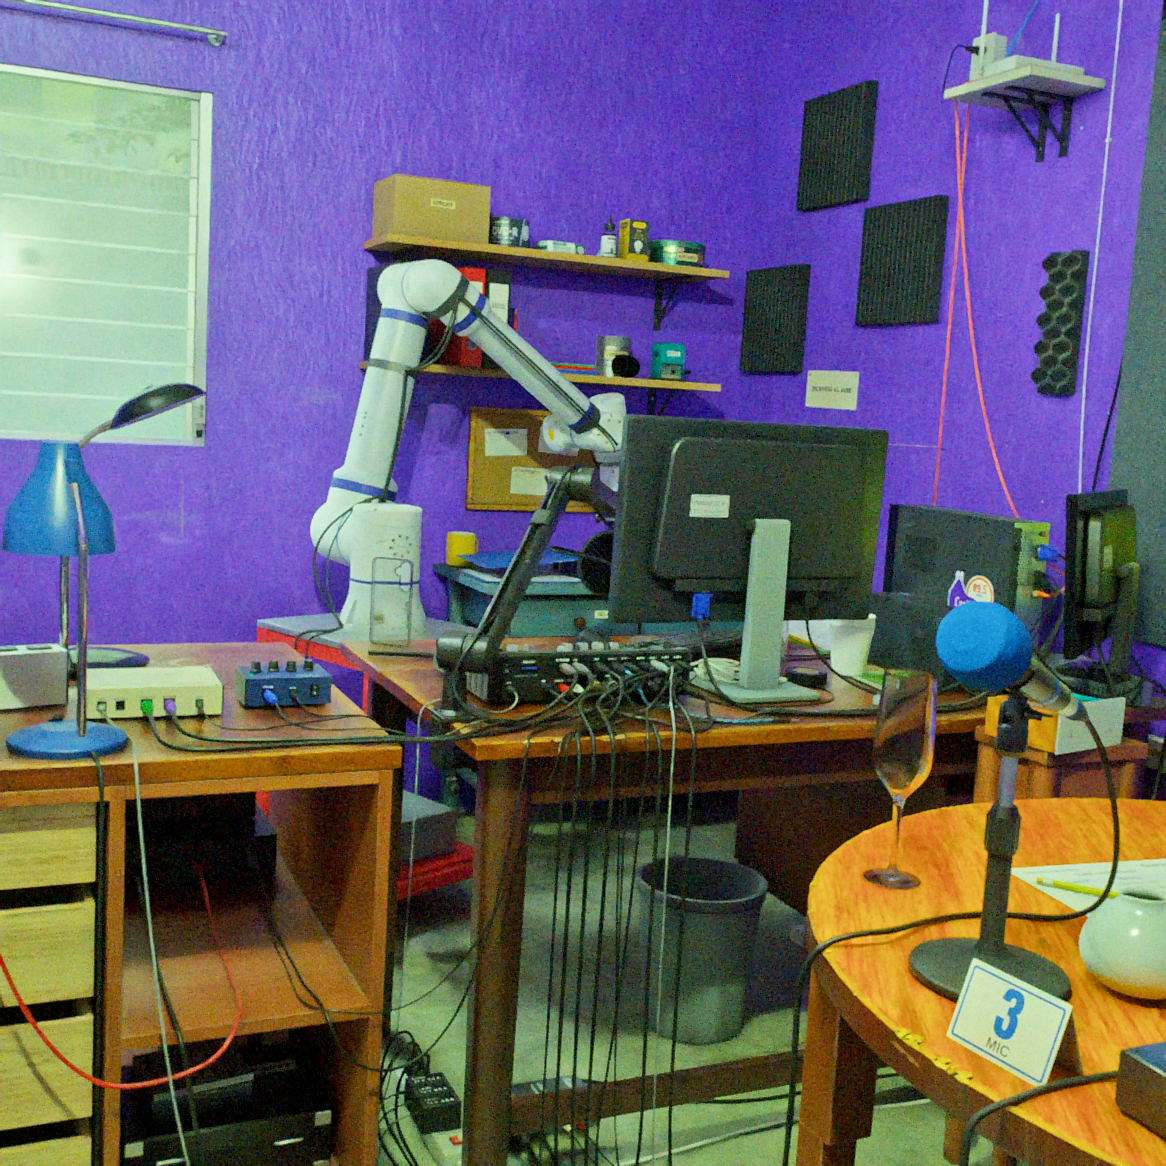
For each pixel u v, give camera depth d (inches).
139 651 89.90
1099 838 60.62
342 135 138.63
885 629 99.97
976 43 120.91
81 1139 66.60
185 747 65.93
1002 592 102.14
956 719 84.12
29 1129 78.57
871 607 102.20
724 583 86.73
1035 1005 38.04
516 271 148.36
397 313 124.66
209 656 89.60
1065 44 113.05
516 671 79.92
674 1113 91.19
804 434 88.48
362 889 72.09
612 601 85.32
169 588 137.80
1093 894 52.91
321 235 139.16
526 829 74.81
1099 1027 41.18
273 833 87.92
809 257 148.09
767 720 79.51
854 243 140.42
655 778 78.14
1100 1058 39.13
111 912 64.38
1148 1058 35.46
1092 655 110.06
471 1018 76.71
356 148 139.39
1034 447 116.21
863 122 137.20
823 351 145.56
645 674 79.43
